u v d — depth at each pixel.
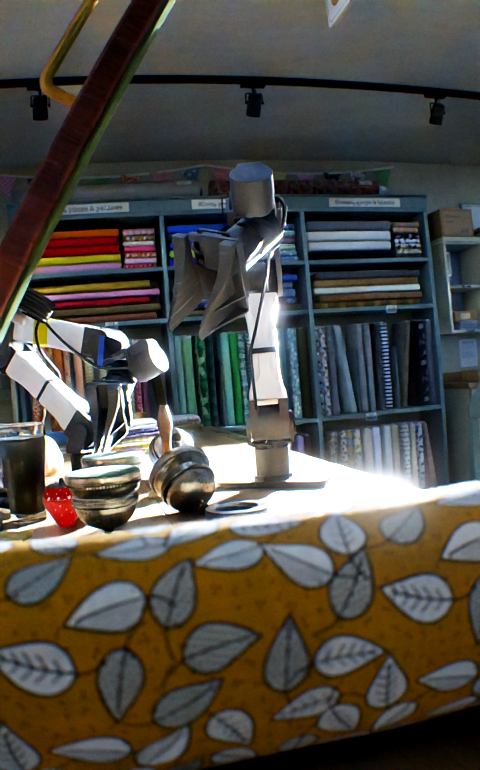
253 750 0.262
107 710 0.228
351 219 4.121
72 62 2.559
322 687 0.248
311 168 4.183
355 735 0.285
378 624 0.250
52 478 1.419
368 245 3.972
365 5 2.266
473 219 4.423
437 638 0.257
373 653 0.250
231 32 2.437
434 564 0.263
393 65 2.804
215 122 3.408
